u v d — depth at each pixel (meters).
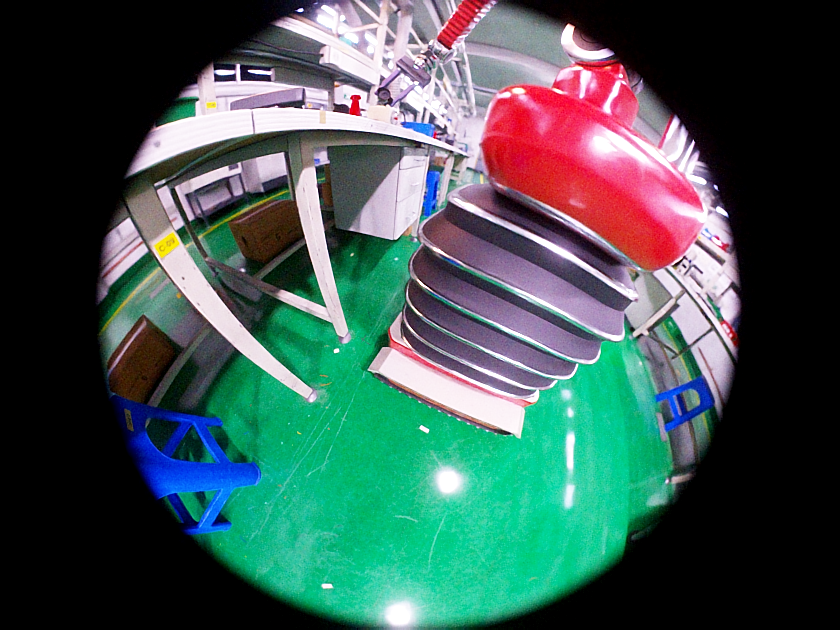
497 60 1.425
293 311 0.841
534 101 0.080
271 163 1.928
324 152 3.313
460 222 0.258
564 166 0.105
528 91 0.077
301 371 0.656
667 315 0.890
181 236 1.247
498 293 0.284
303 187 0.292
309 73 0.442
